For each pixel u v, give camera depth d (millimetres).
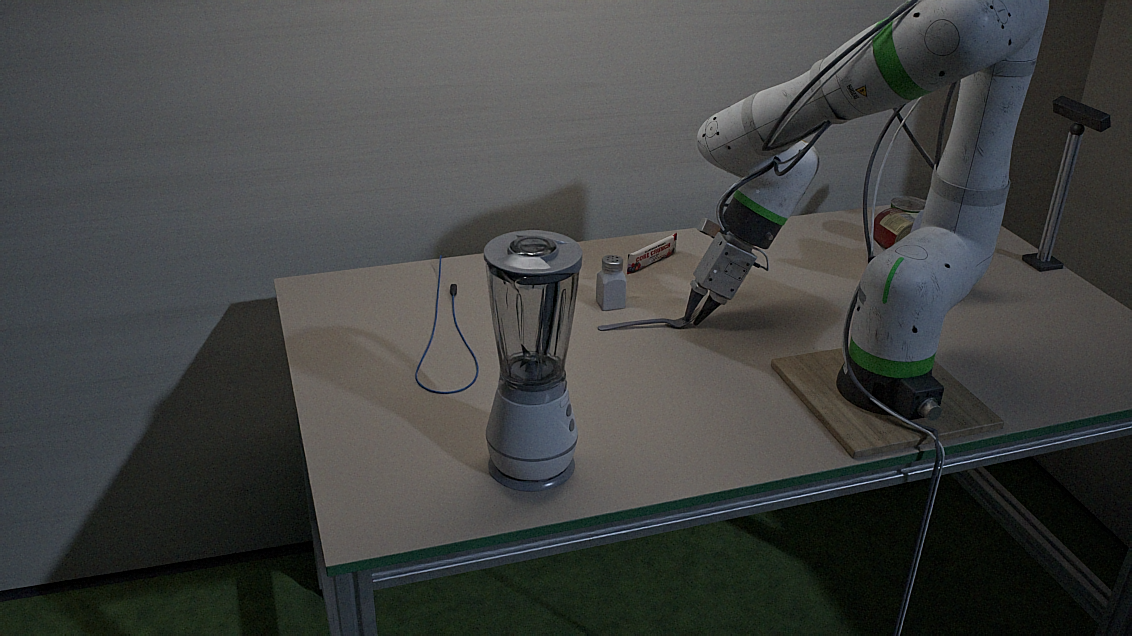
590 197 2360
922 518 1682
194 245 2162
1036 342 1937
